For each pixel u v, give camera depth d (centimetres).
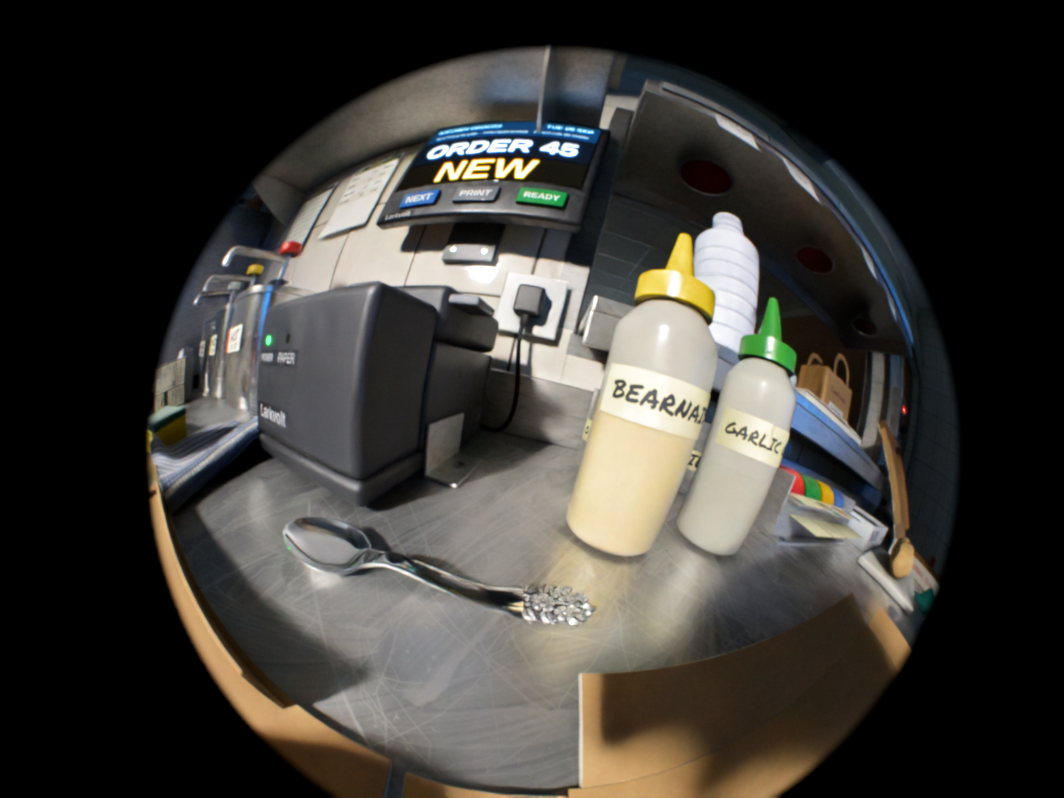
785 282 48.2
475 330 19.2
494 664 6.3
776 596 10.9
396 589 7.9
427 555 10.3
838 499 21.6
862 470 24.2
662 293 10.4
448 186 18.6
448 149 15.4
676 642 8.1
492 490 18.1
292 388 8.9
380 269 28.0
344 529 9.0
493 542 12.6
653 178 36.7
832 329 50.5
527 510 16.6
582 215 21.1
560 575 11.5
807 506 16.6
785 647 5.9
